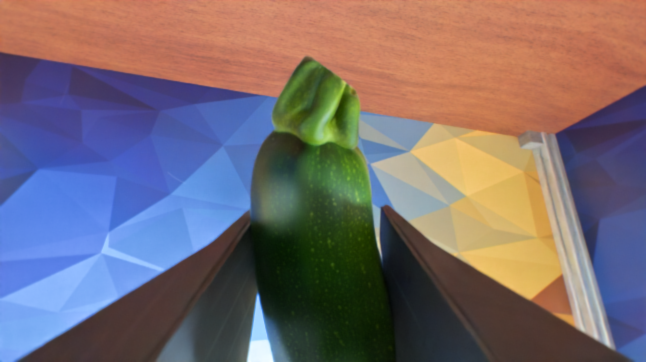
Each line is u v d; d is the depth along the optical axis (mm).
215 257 67
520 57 428
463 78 472
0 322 353
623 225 470
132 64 480
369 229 77
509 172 581
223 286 65
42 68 473
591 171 526
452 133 588
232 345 71
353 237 74
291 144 73
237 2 371
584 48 408
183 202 442
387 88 502
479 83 480
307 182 70
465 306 50
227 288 68
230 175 471
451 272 60
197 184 455
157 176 448
